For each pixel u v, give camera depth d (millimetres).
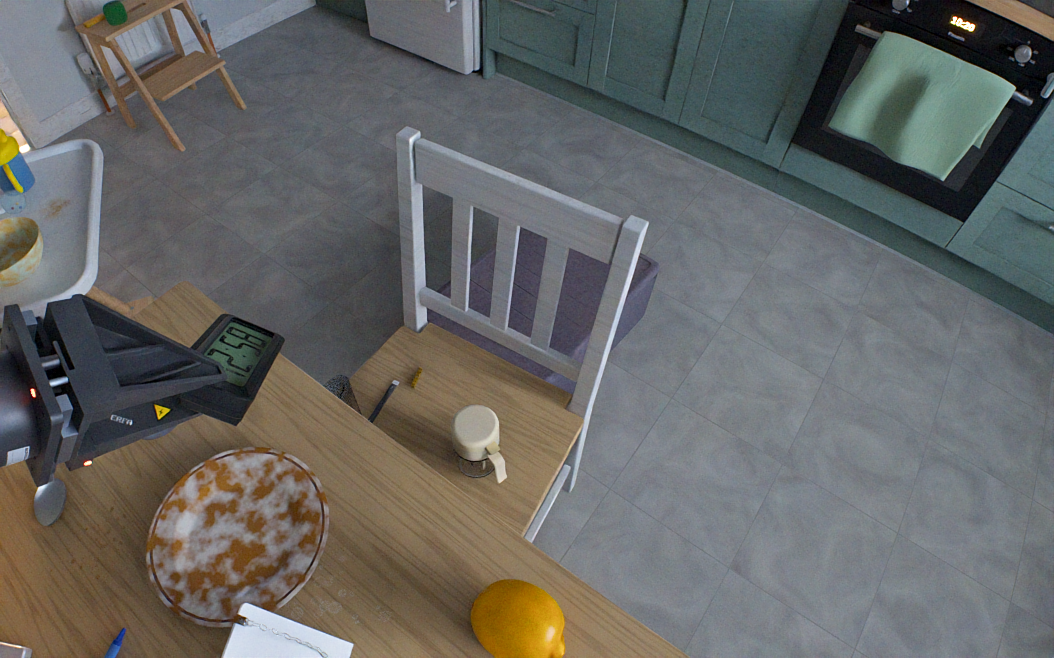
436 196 2080
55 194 958
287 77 2535
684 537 1383
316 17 2894
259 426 706
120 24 1917
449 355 1116
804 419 1586
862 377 1675
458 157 845
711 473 1484
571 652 570
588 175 2178
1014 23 1289
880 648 1233
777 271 1917
